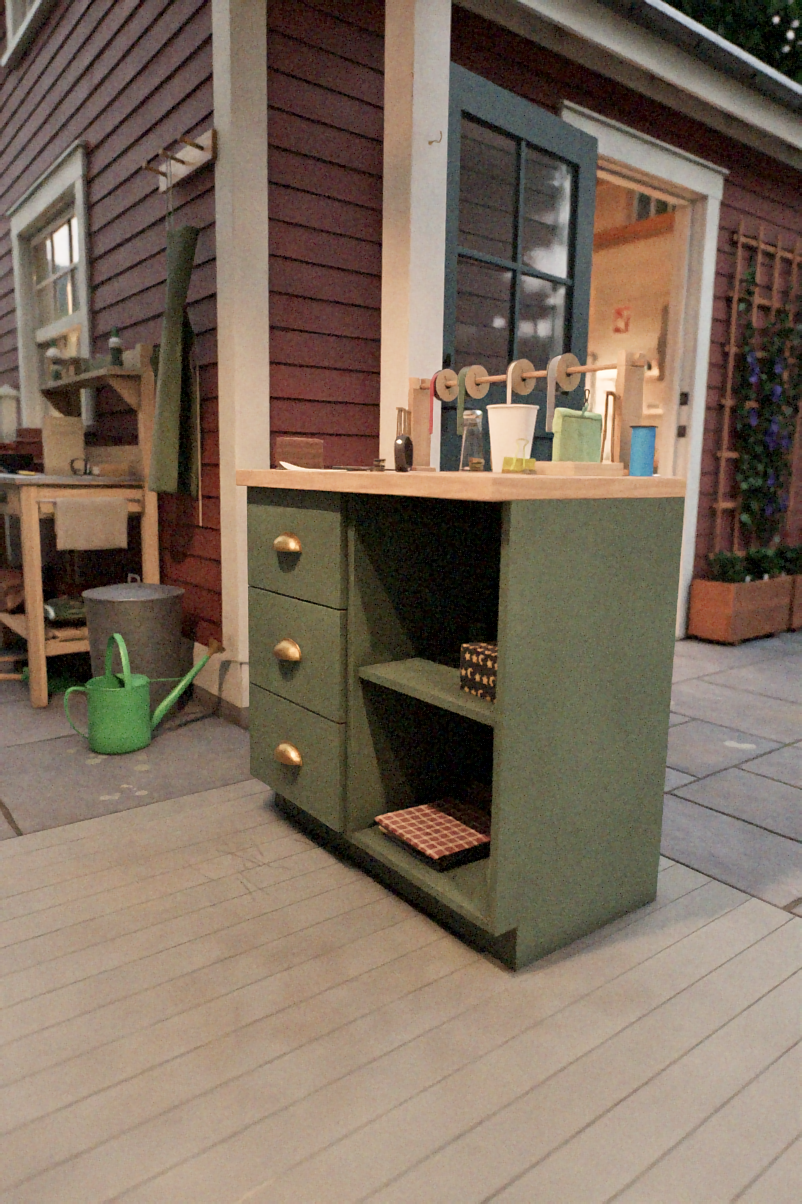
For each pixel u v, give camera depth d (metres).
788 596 4.033
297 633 1.647
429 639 1.635
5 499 2.704
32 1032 1.152
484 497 1.143
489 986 1.271
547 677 1.260
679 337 3.740
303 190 2.416
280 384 2.451
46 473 2.875
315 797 1.642
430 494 1.237
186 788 2.028
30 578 2.602
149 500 2.806
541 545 1.212
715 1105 1.040
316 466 1.745
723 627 3.763
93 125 3.169
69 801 1.938
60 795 1.972
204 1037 1.147
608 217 6.879
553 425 1.482
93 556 3.614
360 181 2.532
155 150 2.699
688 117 3.473
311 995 1.242
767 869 1.664
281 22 2.303
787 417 4.311
